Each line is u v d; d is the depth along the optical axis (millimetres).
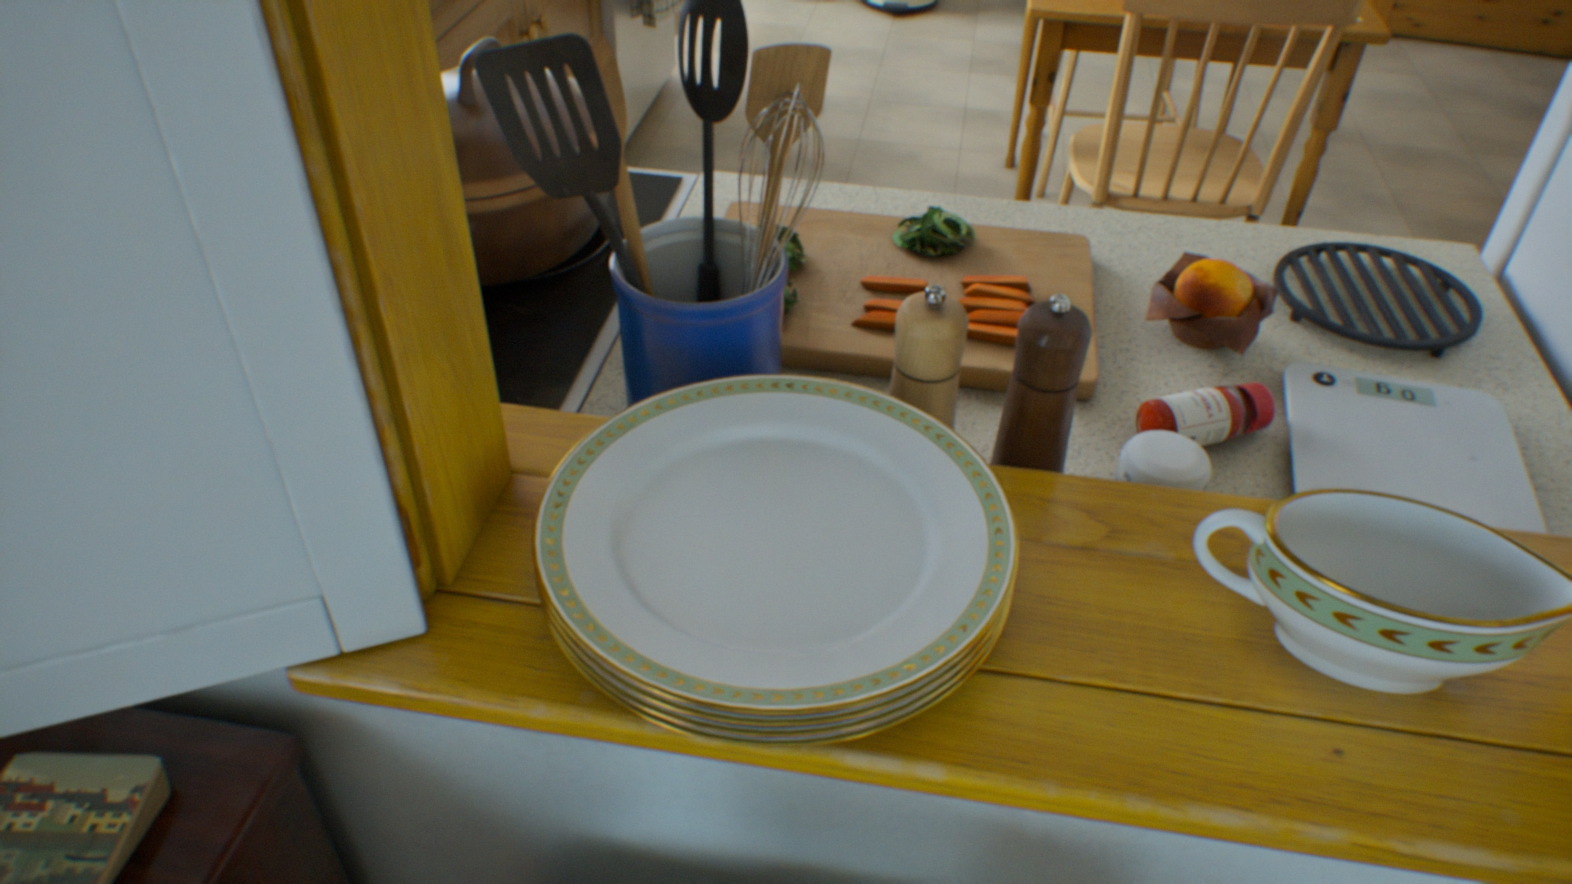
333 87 471
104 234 442
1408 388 935
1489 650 560
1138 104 3680
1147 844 699
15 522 503
